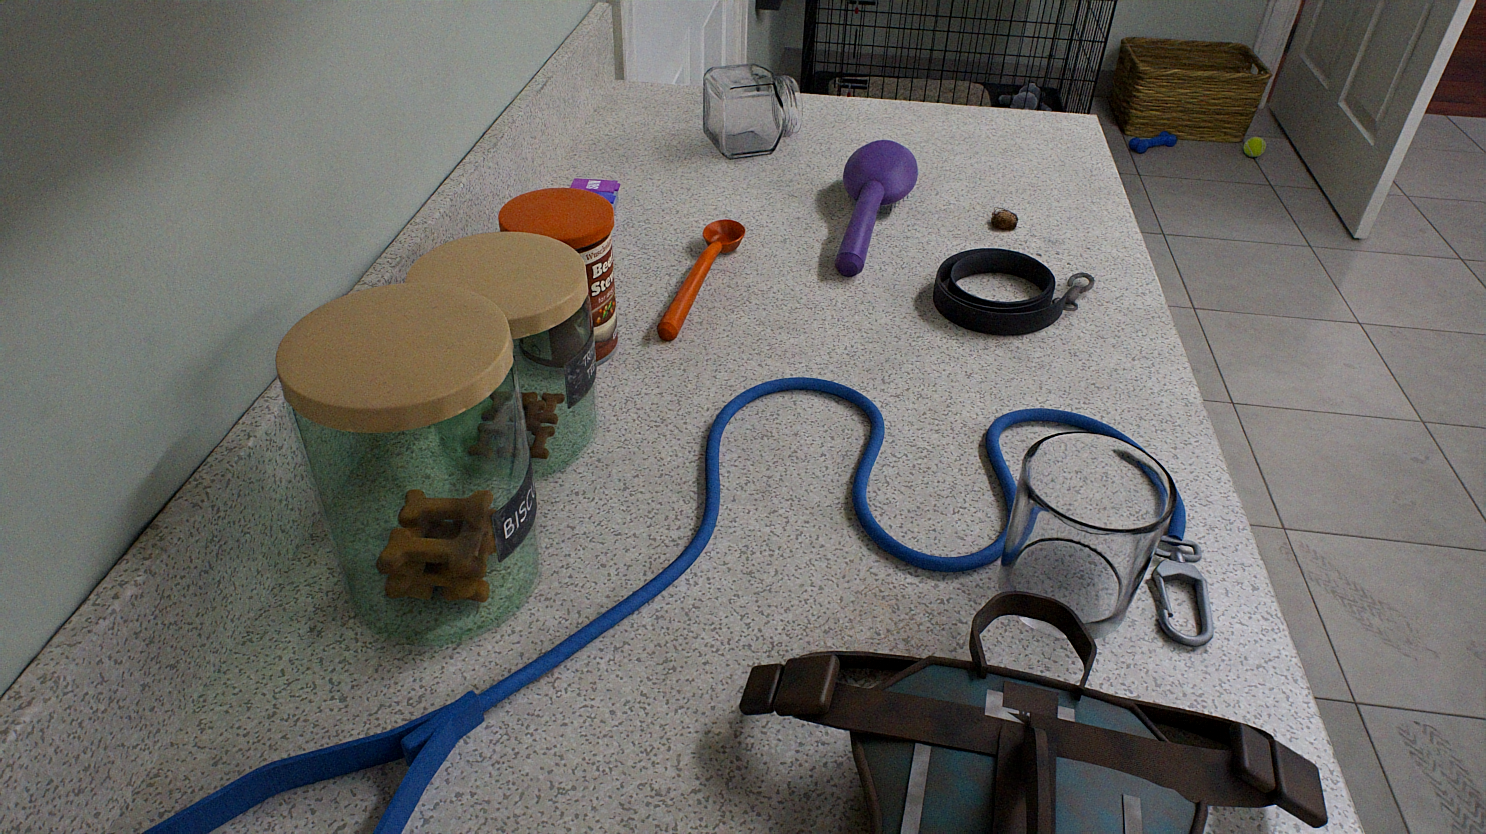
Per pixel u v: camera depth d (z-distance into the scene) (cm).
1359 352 242.1
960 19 363.5
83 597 45.6
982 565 60.0
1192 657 55.4
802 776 49.1
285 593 57.5
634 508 63.7
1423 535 192.9
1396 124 269.9
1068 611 52.4
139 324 47.4
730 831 46.8
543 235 68.1
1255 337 246.3
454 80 80.4
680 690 52.9
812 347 78.4
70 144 42.1
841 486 65.8
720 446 68.7
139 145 46.1
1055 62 368.1
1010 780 43.3
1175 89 331.0
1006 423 70.3
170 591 48.6
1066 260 90.3
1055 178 103.8
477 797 47.8
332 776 48.4
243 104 53.5
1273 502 199.4
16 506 41.3
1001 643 55.9
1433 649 171.0
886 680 49.0
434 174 78.5
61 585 44.2
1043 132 113.4
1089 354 78.5
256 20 53.9
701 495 64.8
